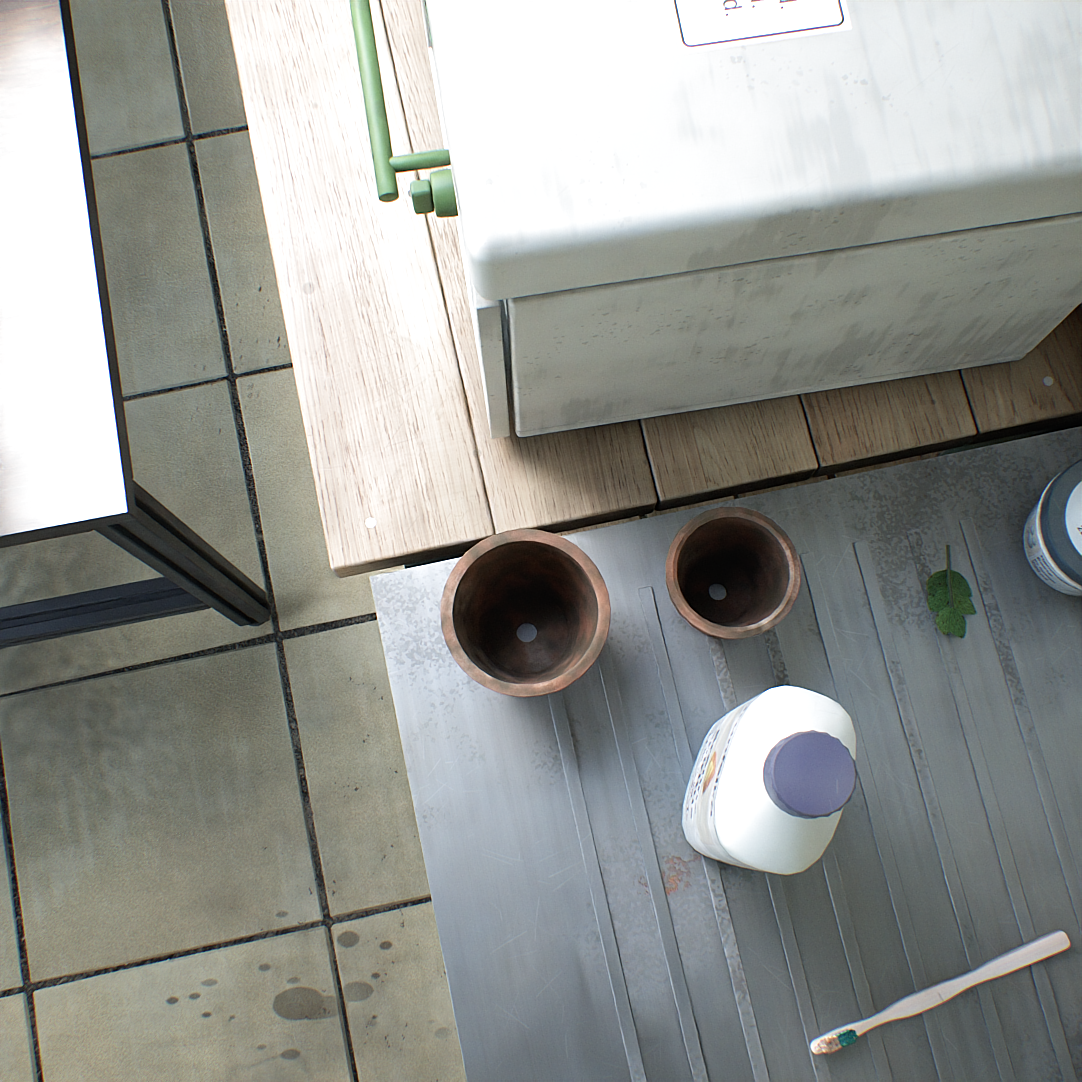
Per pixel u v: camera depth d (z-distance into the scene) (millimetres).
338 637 1841
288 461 1897
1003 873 900
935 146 658
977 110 662
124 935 1754
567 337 769
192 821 1786
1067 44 671
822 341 851
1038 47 670
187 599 1628
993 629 936
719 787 734
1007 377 979
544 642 927
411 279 995
